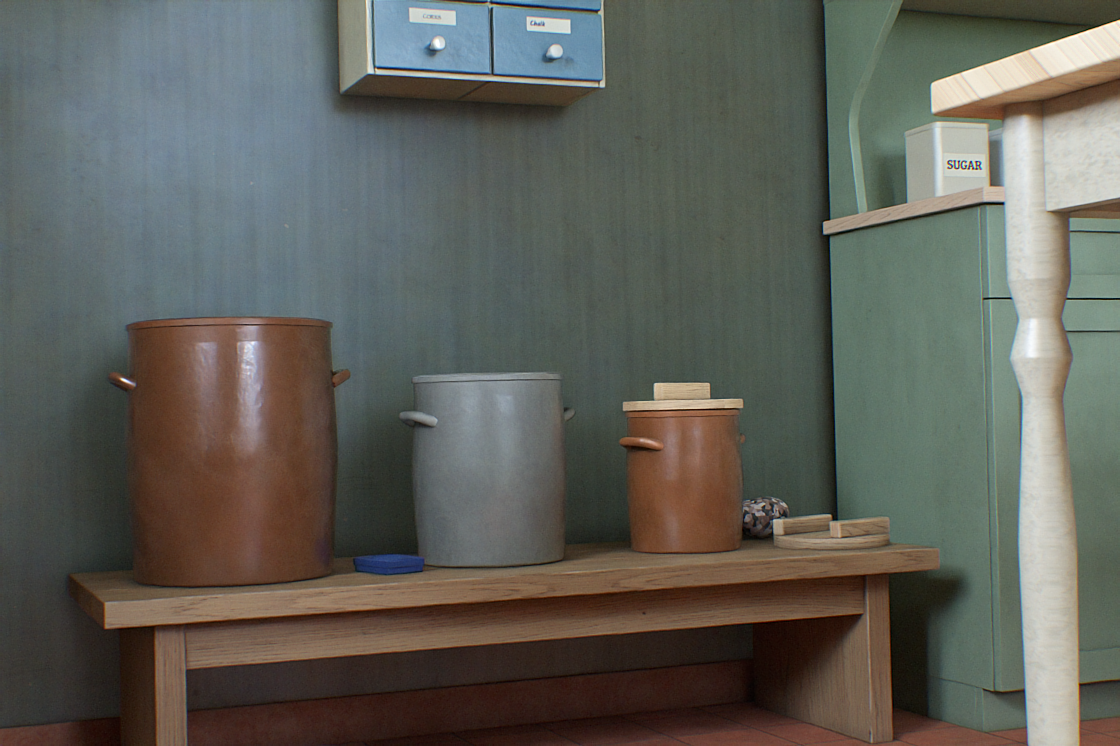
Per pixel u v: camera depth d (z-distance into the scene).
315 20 2.616
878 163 2.982
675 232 2.852
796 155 2.952
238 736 2.527
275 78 2.588
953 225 2.607
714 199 2.884
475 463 2.337
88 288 2.467
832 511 2.957
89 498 2.458
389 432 2.641
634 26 2.834
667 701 2.811
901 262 2.743
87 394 2.462
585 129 2.792
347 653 2.188
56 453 2.442
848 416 2.903
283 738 2.553
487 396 2.344
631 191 2.822
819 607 2.471
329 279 2.611
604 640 2.776
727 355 2.884
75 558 2.447
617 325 2.804
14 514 2.416
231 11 2.564
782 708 2.738
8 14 2.435
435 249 2.682
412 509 2.652
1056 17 3.103
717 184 2.887
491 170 2.724
